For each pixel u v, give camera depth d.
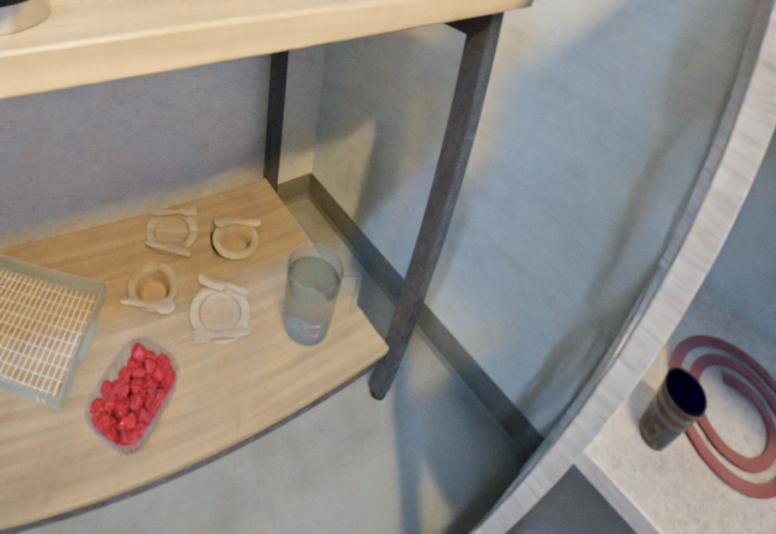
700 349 0.277
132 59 0.261
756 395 0.202
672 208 0.401
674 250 0.376
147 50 0.264
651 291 0.363
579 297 0.536
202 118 1.081
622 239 0.472
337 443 0.691
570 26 0.546
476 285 0.746
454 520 0.537
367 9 0.339
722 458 0.178
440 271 0.841
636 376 0.207
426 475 0.617
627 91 0.466
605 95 0.499
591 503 0.383
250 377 0.672
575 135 0.548
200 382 0.660
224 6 0.310
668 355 0.287
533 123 0.621
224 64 1.061
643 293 0.413
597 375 0.467
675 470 0.193
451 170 0.567
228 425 0.596
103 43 0.249
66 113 0.912
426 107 0.858
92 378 0.647
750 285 0.287
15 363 0.647
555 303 0.578
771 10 0.133
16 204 0.919
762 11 0.271
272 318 0.782
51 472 0.499
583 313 0.526
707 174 0.339
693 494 0.169
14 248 0.885
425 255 0.624
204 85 1.053
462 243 0.781
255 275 0.878
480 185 0.734
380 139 1.009
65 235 0.941
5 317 0.726
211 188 1.169
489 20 0.488
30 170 0.911
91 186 0.996
